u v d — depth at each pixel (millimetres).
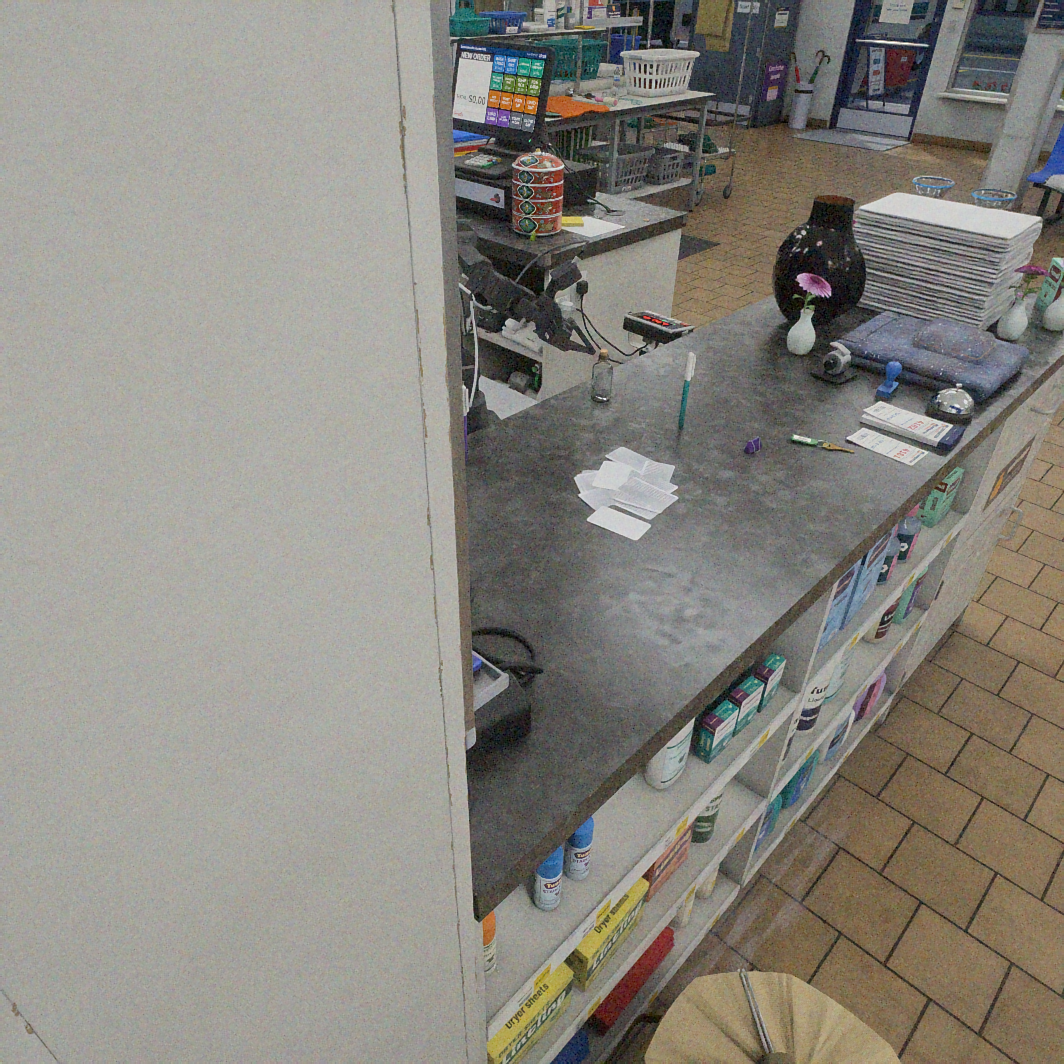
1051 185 6206
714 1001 1157
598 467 1370
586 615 1063
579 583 1117
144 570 347
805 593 1108
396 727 534
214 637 390
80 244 275
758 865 1822
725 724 1253
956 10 8996
